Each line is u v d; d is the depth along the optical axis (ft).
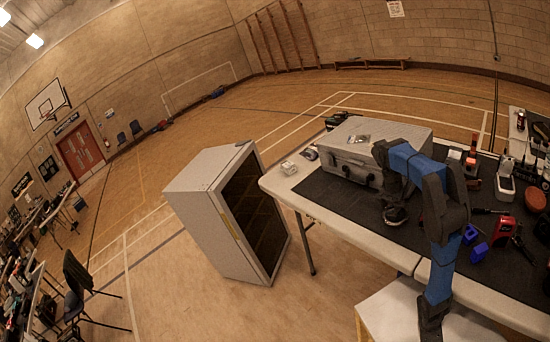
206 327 4.436
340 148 3.079
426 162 1.300
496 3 6.199
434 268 1.283
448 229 1.066
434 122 8.057
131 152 24.450
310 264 4.687
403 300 1.866
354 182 3.043
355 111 11.436
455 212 1.066
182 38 27.915
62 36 16.874
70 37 17.804
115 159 26.030
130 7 21.816
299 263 5.295
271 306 4.536
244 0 26.448
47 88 14.364
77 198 14.923
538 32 4.232
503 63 8.325
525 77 7.076
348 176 3.137
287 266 5.337
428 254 1.844
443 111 8.495
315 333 3.703
